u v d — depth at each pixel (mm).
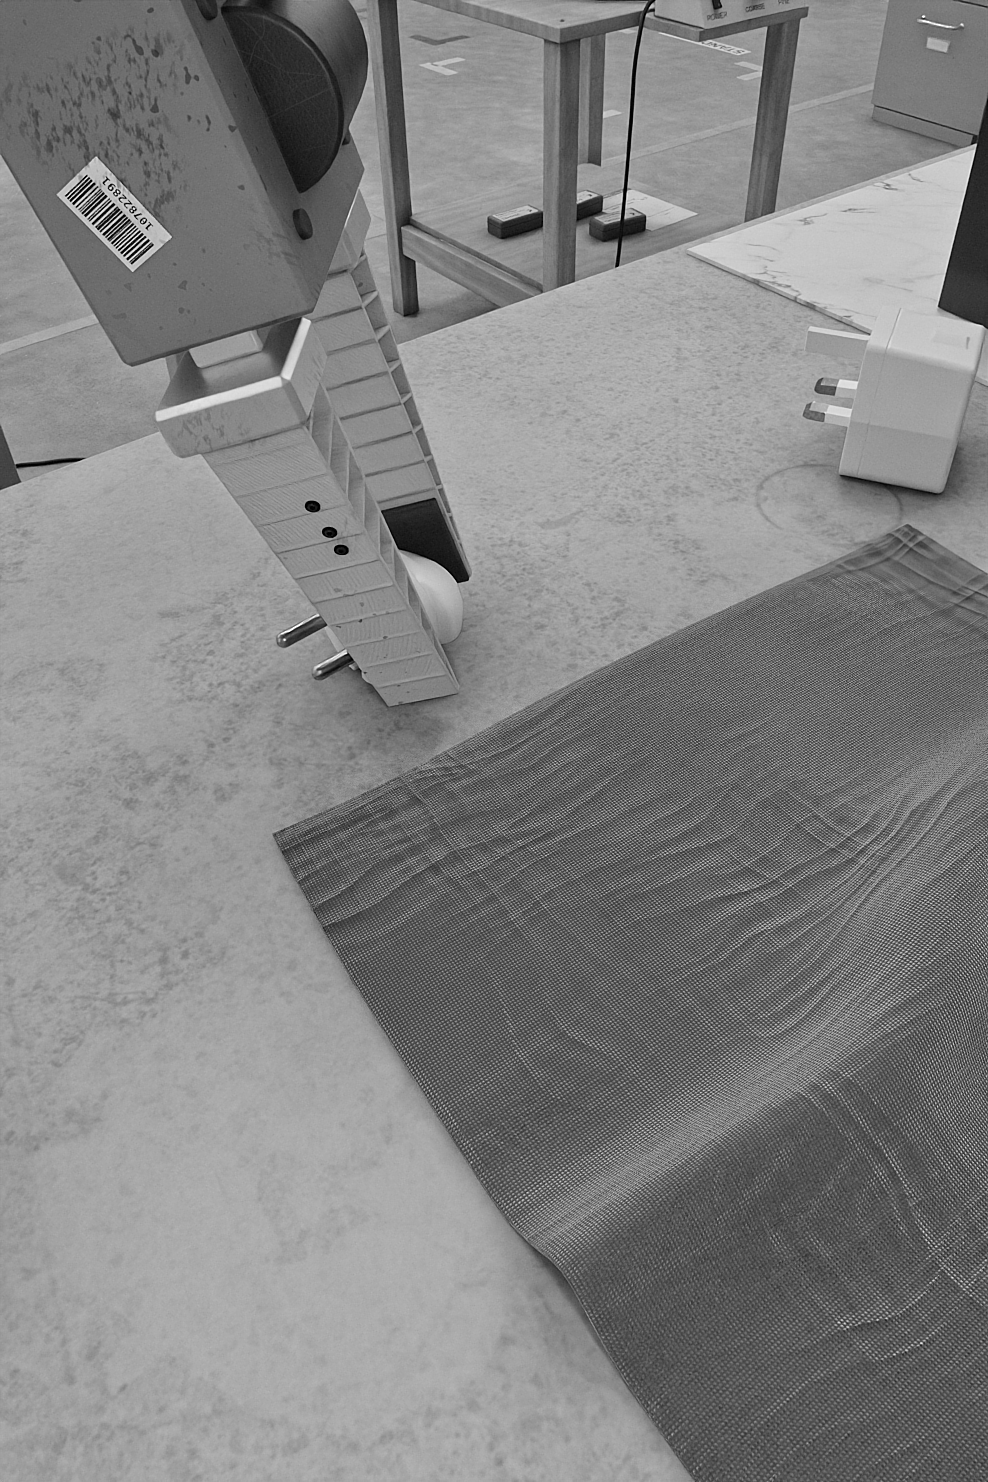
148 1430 204
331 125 225
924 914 258
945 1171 229
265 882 293
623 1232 210
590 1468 198
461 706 338
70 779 321
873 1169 227
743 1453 197
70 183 216
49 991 271
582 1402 206
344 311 300
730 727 327
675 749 321
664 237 2311
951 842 272
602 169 2605
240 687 347
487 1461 199
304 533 272
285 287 230
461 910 283
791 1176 224
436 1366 211
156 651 360
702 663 346
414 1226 230
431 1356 212
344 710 338
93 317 2603
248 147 213
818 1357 208
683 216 2388
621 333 509
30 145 211
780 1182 223
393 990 267
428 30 4388
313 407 252
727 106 3614
